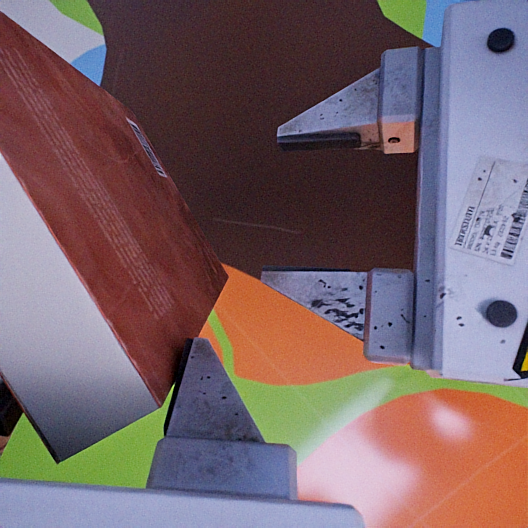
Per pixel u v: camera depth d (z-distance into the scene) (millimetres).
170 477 72
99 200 116
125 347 86
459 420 320
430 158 125
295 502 59
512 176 103
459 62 114
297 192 342
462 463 314
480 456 316
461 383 325
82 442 88
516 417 325
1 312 85
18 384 86
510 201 102
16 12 348
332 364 319
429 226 121
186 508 56
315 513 57
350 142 142
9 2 349
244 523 55
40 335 85
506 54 110
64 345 85
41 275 84
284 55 364
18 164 84
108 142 158
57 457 89
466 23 115
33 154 93
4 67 103
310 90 360
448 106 112
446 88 114
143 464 293
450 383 325
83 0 355
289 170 345
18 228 83
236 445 78
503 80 109
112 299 92
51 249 83
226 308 319
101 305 85
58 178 98
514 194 102
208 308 168
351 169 350
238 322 318
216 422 86
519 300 97
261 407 308
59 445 88
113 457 292
